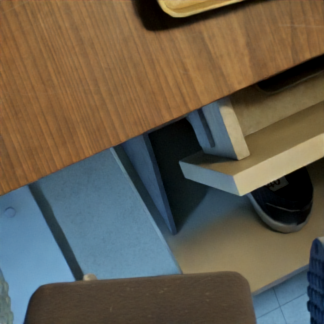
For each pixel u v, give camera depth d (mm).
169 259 1558
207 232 957
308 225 961
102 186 1510
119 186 1519
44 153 551
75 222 1501
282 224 938
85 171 1499
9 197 1450
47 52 546
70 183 1493
